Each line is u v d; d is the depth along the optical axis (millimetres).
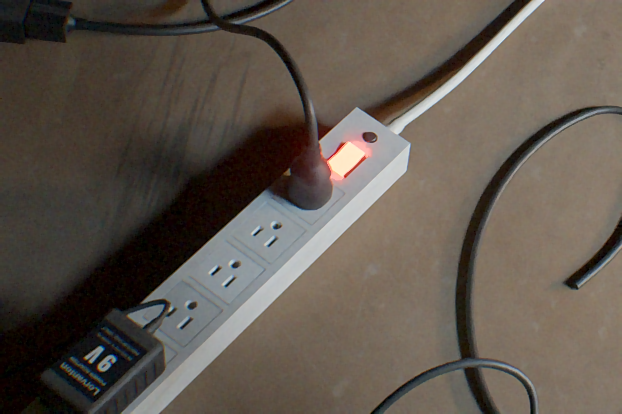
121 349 891
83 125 1070
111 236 1016
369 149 1057
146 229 1024
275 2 1164
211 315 954
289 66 974
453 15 1197
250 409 954
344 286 1023
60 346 925
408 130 1117
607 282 1061
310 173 990
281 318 999
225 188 1056
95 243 1011
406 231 1060
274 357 980
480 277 1046
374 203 1070
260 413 954
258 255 989
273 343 986
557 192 1104
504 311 1032
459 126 1127
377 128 1070
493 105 1146
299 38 1155
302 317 1002
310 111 962
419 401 978
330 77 1136
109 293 989
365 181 1040
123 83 1099
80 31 1123
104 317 903
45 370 875
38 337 960
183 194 1047
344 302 1015
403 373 989
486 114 1139
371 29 1173
